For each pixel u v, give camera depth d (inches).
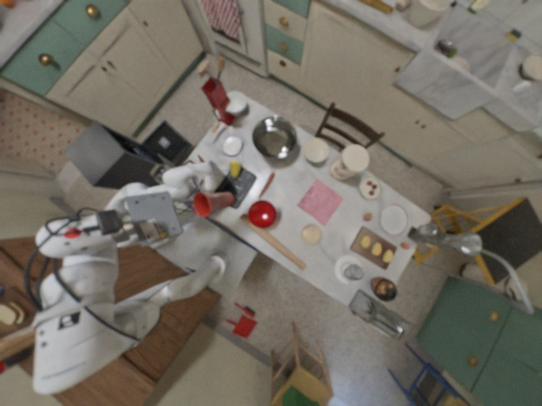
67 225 8.07
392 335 21.41
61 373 6.27
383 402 52.10
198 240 28.42
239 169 26.97
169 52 51.43
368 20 29.04
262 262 56.93
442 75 29.56
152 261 46.78
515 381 30.49
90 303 7.63
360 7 28.57
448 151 43.78
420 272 57.10
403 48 30.21
